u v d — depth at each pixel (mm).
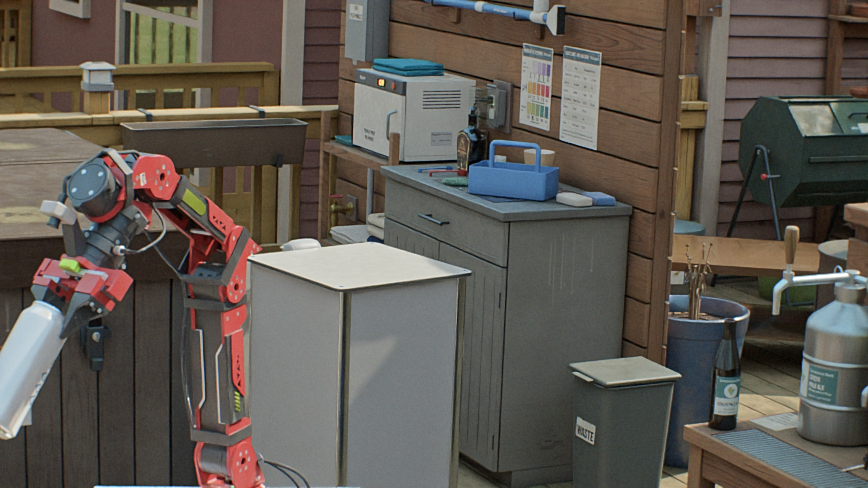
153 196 2362
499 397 5722
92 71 7400
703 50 8740
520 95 6426
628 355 5874
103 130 7436
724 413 3744
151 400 5110
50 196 5305
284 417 4857
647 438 5570
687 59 8722
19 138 6455
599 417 5509
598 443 5529
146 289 5040
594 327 5827
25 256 4814
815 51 8987
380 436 4751
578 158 6092
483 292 5752
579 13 6032
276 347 4854
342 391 4640
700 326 5913
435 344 4812
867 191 8533
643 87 5709
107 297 2265
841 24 8898
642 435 5559
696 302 6049
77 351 4982
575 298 5774
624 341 5894
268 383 4903
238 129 7465
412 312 4744
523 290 5682
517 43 6424
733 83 8806
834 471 3510
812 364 3670
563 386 5819
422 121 6547
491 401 5745
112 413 5064
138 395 5089
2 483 4954
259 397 4946
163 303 5070
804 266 7252
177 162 7384
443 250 5993
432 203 6048
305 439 4787
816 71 9014
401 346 4741
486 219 5710
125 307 5022
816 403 3668
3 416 2204
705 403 6006
